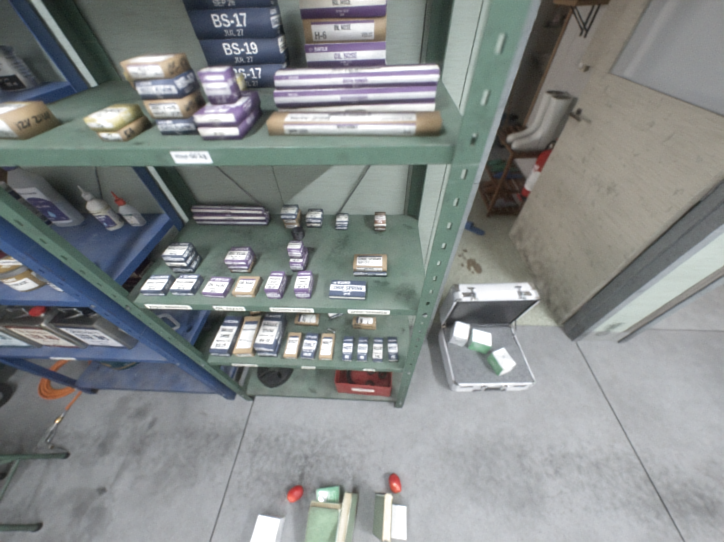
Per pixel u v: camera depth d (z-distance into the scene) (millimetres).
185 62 395
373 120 384
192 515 1158
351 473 1234
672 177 1058
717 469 1206
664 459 1234
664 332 1655
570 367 1528
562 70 1943
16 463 1141
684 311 1749
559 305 1689
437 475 1219
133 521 1153
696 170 981
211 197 975
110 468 1283
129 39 642
